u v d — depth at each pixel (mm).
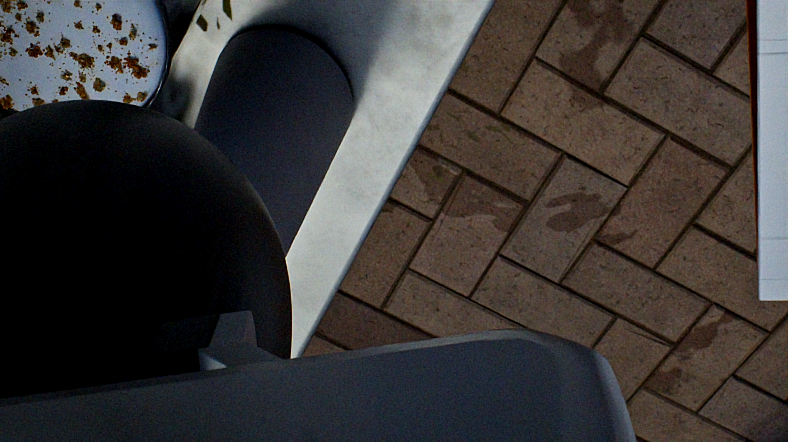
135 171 224
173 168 232
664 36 1499
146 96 372
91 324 187
